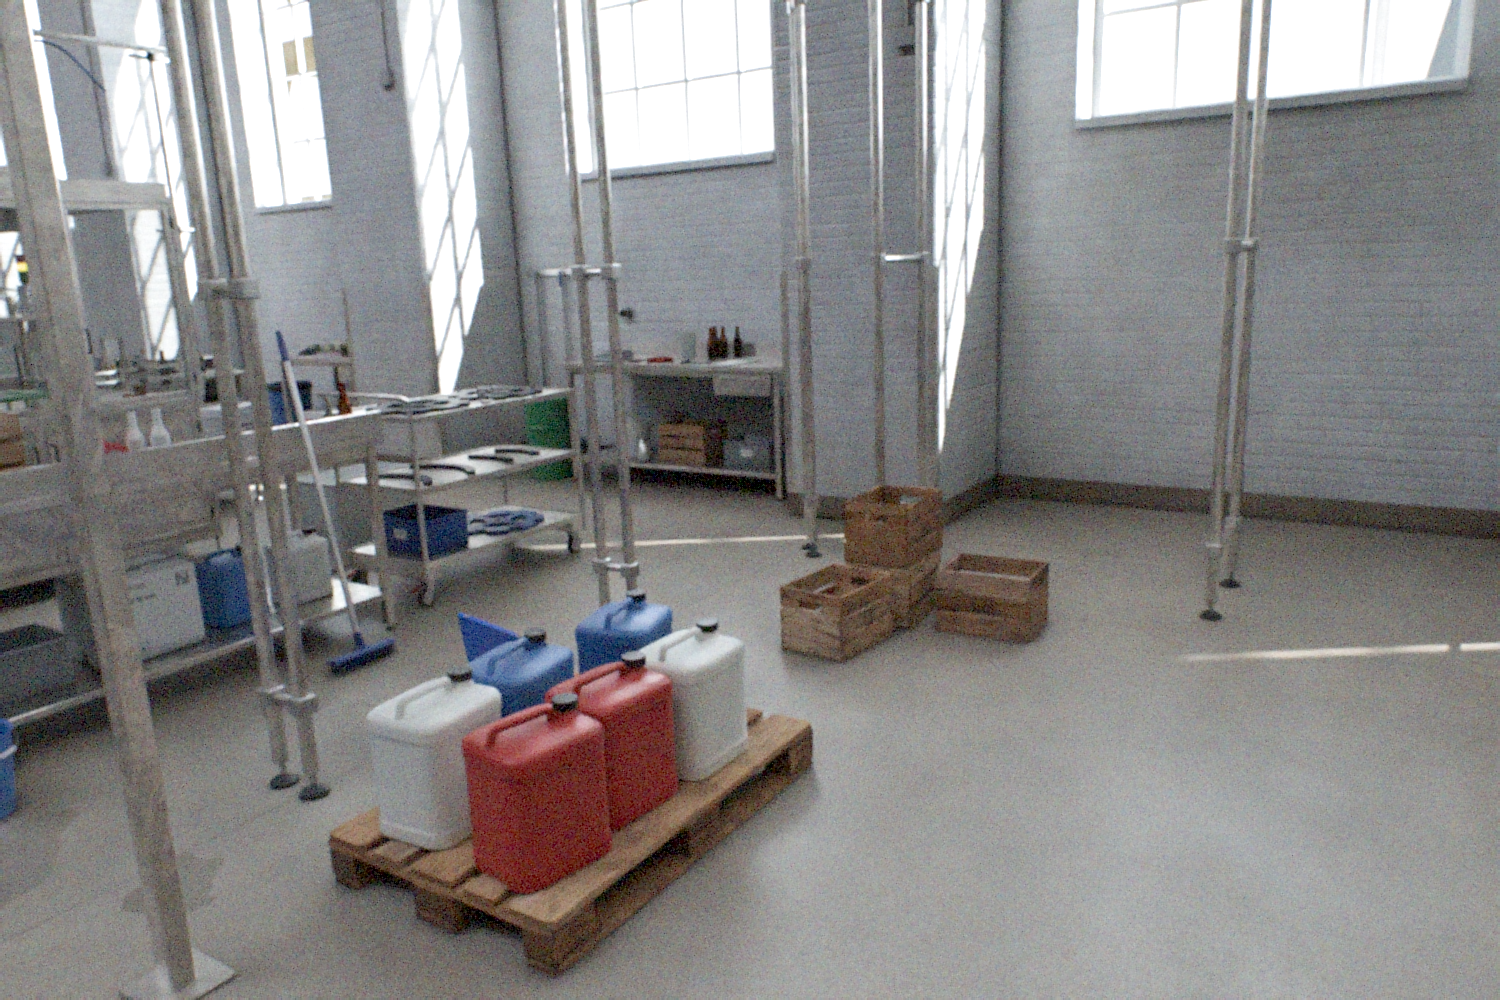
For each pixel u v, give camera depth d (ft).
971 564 15.376
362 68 26.082
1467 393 17.926
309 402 33.500
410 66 25.542
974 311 20.903
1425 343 18.103
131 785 7.504
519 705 9.503
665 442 25.261
